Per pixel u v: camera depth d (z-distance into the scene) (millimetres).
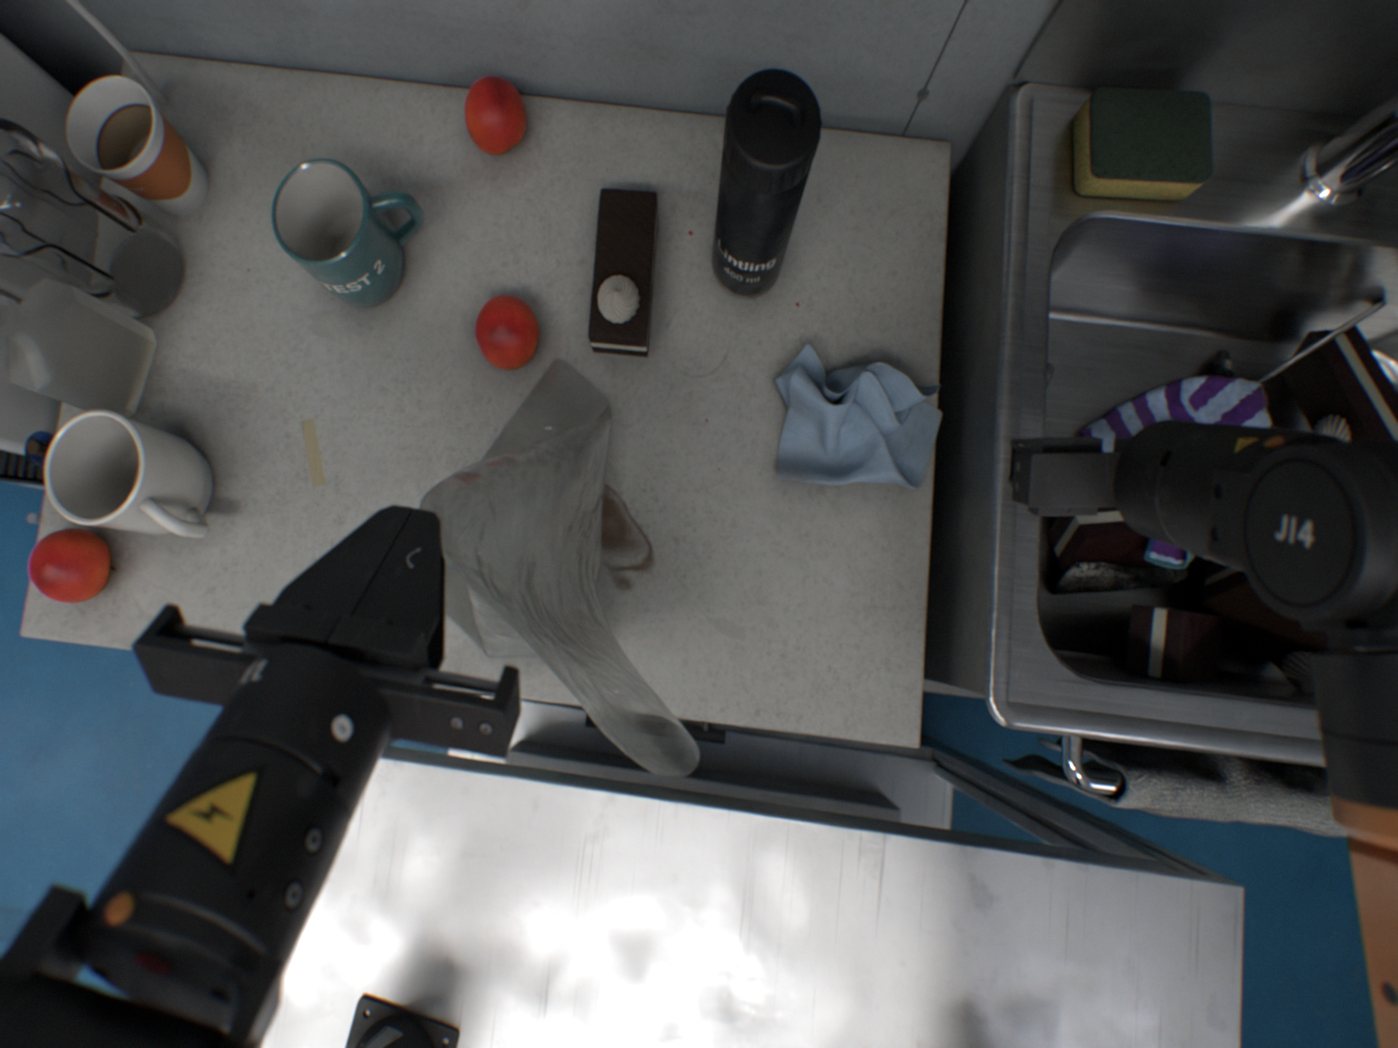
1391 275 629
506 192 688
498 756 290
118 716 1385
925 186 687
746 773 1225
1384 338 722
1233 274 654
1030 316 588
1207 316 722
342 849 617
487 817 620
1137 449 384
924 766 1225
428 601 311
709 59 638
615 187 688
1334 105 593
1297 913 1340
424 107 698
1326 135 604
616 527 655
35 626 648
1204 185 599
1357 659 258
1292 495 273
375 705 273
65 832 1364
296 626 285
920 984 604
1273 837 1354
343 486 660
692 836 617
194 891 205
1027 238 595
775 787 1147
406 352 673
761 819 619
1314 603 265
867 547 652
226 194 689
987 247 633
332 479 660
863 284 678
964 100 649
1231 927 608
